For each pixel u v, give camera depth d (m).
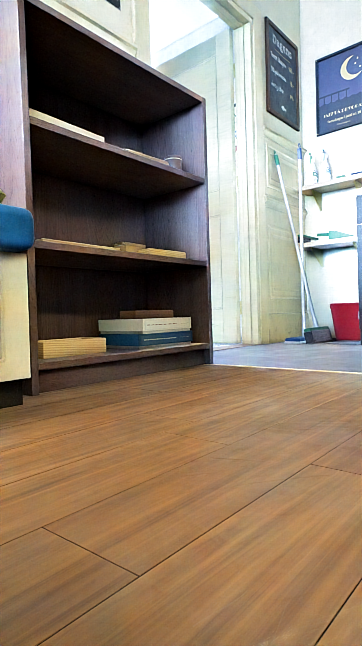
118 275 1.928
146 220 2.052
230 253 2.957
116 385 1.357
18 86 1.214
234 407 0.989
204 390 1.220
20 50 1.208
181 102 1.826
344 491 0.518
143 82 1.663
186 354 1.766
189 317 1.833
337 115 3.271
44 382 1.275
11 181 1.252
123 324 1.663
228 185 2.954
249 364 1.807
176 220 1.935
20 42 1.209
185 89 1.746
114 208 1.918
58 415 0.965
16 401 1.091
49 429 0.846
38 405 1.084
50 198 1.676
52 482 0.573
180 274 1.928
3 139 1.273
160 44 4.294
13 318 1.045
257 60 2.921
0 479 0.591
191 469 0.603
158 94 1.756
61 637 0.298
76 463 0.644
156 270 1.943
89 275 1.808
